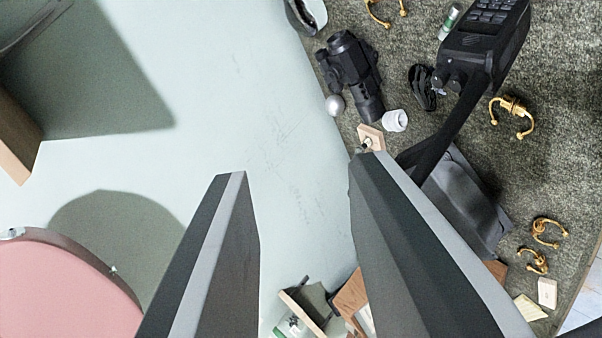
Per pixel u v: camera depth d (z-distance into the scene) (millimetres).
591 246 408
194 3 522
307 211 831
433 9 394
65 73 422
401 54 495
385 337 50
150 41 494
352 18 521
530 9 293
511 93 382
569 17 263
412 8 419
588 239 407
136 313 456
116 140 501
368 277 62
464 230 531
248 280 62
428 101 475
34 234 350
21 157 280
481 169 519
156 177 564
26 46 374
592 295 1463
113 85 476
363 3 480
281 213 777
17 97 383
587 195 368
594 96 288
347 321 781
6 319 328
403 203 50
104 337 429
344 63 508
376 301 56
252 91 643
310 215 841
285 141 729
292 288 875
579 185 372
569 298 517
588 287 1457
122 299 436
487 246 507
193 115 579
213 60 574
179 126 568
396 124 572
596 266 1334
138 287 590
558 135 359
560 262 487
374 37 514
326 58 525
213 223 53
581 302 1572
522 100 375
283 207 776
